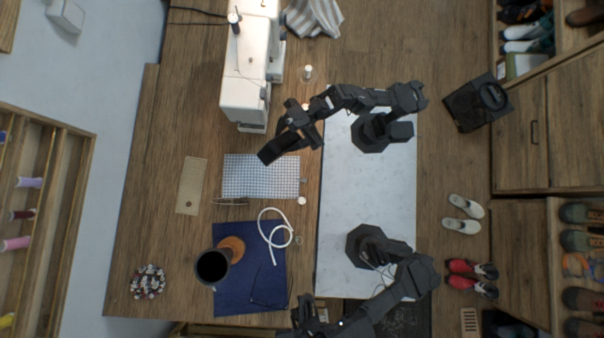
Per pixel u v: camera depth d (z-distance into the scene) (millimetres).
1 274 532
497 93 1508
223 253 656
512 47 1762
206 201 921
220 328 1462
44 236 570
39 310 624
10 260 547
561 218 1275
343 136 1177
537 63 1690
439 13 1916
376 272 1112
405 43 1870
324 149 1165
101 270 842
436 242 1706
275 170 948
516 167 1554
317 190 949
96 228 802
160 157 931
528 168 1475
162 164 928
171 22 996
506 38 1802
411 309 1642
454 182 1764
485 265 1512
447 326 1645
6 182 486
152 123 944
